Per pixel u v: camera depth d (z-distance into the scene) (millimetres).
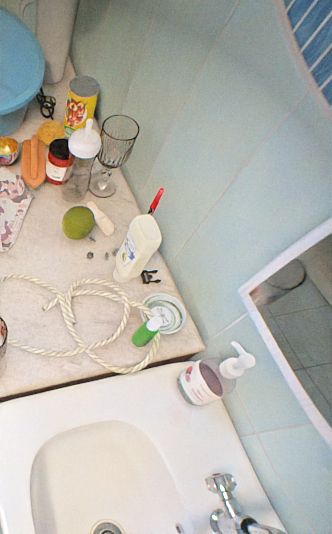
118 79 789
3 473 605
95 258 742
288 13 478
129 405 657
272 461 578
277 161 473
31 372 643
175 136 639
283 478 566
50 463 729
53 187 812
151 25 679
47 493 715
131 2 734
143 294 713
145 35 694
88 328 681
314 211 441
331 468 492
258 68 497
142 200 792
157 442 634
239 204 532
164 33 648
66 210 788
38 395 658
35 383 639
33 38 828
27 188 795
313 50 451
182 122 617
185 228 667
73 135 665
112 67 807
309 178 443
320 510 527
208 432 643
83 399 658
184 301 721
